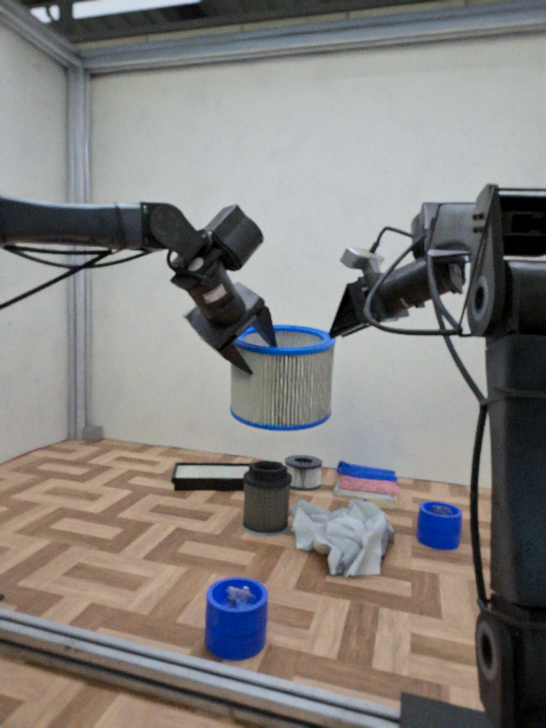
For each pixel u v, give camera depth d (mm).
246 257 689
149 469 1162
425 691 515
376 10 1747
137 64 1241
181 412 1335
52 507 927
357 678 529
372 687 517
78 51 1246
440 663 557
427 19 1033
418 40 1068
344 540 758
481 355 1111
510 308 379
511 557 351
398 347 1159
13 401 1187
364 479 1086
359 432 1205
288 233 1200
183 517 909
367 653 568
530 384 371
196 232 635
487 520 956
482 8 999
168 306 1313
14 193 1141
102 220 575
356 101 1126
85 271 1345
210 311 697
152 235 609
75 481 1065
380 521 764
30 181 1191
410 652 573
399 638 597
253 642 551
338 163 1152
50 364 1301
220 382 1291
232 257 674
